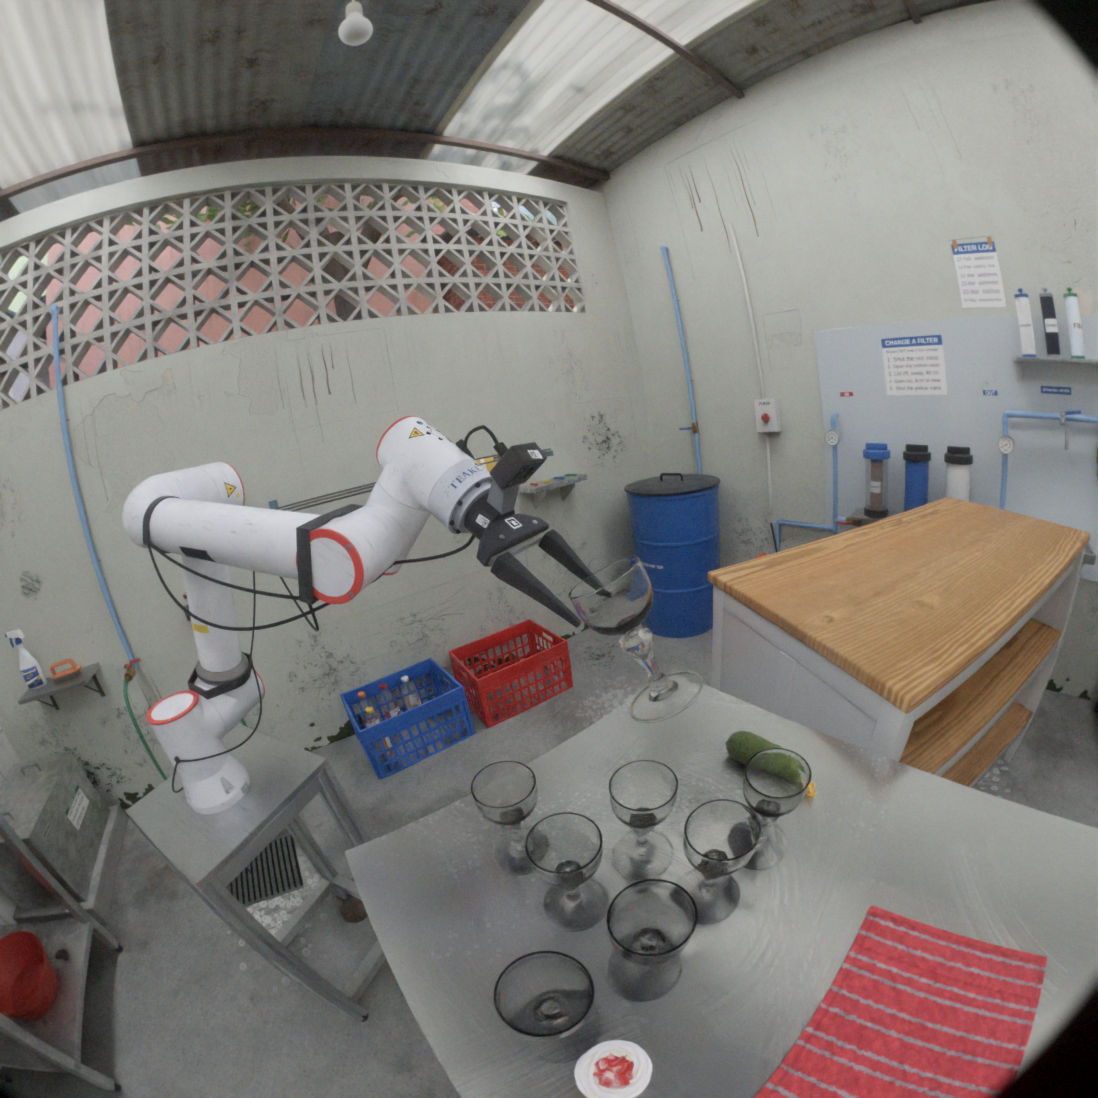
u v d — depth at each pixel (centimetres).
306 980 53.1
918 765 53.8
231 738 82.9
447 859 47.7
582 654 239.2
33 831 65.7
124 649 136.1
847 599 70.5
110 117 71.9
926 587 63.6
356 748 185.0
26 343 98.7
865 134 94.2
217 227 135.8
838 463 170.9
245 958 75.6
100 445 124.3
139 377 129.3
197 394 143.9
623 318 255.1
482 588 225.1
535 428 229.9
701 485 212.0
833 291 145.5
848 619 64.1
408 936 36.0
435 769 166.3
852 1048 10.6
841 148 107.5
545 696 203.1
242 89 95.6
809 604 73.5
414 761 171.2
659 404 263.3
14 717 102.9
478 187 193.8
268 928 88.6
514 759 166.1
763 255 168.6
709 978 24.8
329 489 179.0
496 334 210.8
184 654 151.2
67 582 120.5
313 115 127.9
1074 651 69.9
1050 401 71.5
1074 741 53.0
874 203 109.1
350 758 177.9
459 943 34.9
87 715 125.4
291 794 65.7
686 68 119.0
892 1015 11.3
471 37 101.5
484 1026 24.3
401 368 188.4
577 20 93.3
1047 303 56.9
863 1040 10.7
